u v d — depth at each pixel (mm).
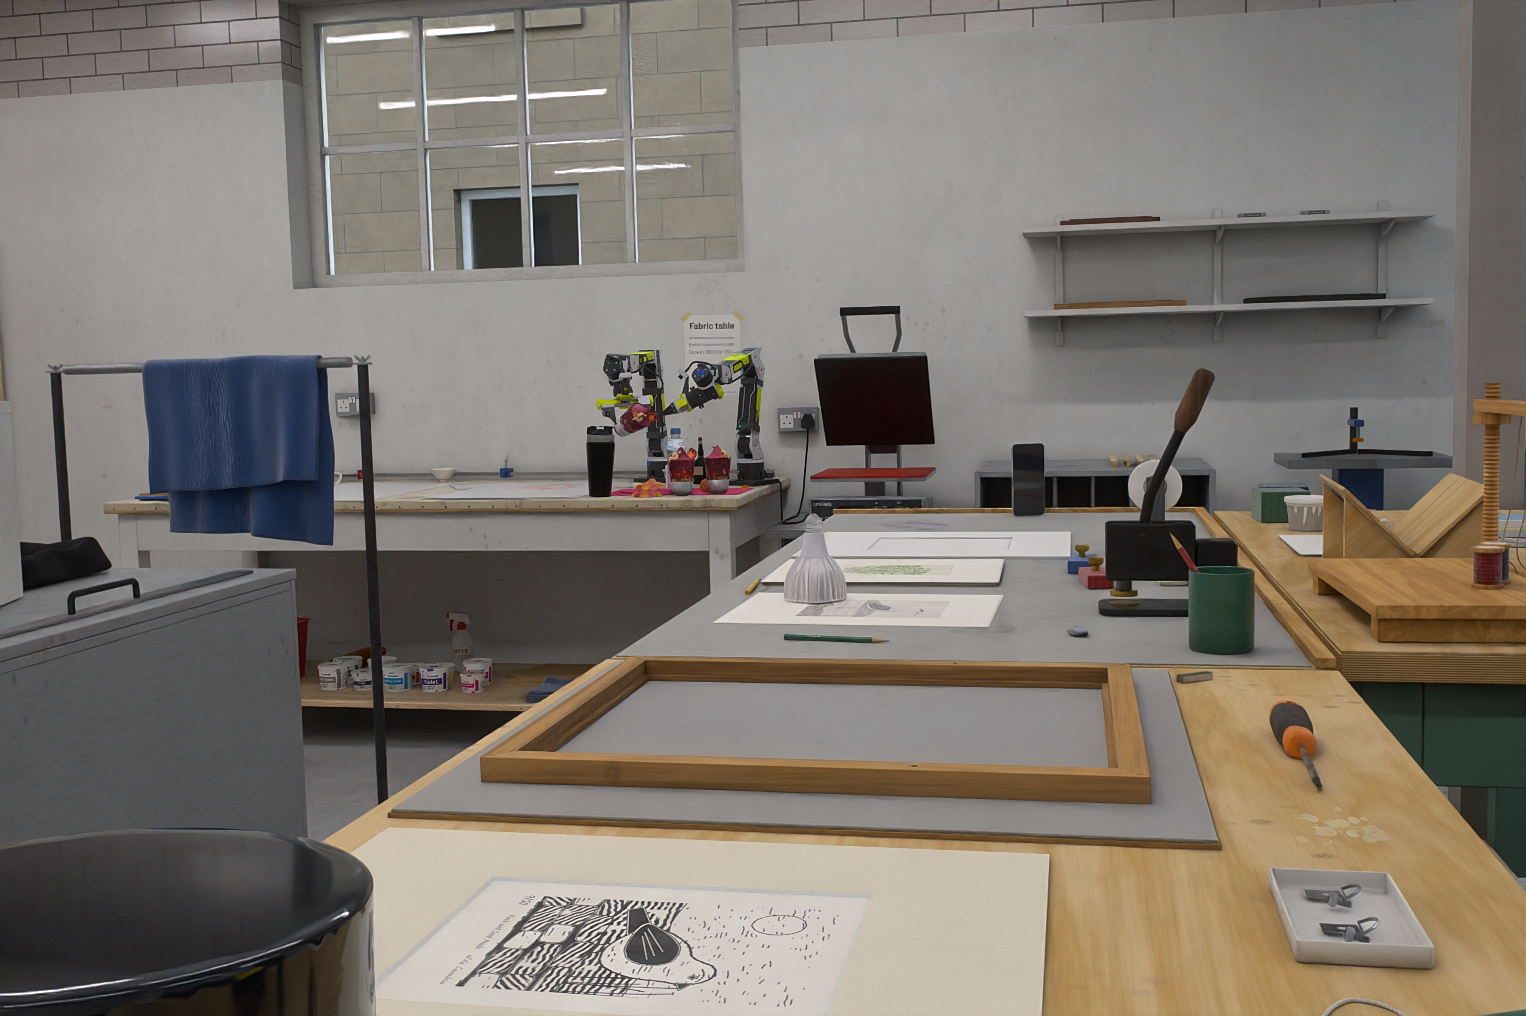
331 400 5936
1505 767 1805
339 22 5976
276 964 441
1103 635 1940
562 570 5804
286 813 3079
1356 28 5062
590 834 1160
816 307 5515
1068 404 5363
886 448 5381
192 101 5944
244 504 3632
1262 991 843
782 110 5476
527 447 5789
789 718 1495
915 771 1212
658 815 1181
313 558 6012
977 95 5332
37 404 6203
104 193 6057
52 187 6102
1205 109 5182
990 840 1119
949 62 5342
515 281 5739
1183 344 5265
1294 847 1088
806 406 5555
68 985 414
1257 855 1073
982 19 5306
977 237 5376
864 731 1435
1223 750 1360
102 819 2498
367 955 492
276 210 5912
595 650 5806
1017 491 3452
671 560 5712
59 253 6122
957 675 1628
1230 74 5156
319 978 458
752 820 1162
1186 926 942
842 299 5493
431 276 5976
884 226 5439
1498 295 3325
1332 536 2571
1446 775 1820
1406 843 1091
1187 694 1589
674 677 1687
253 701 2958
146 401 3600
